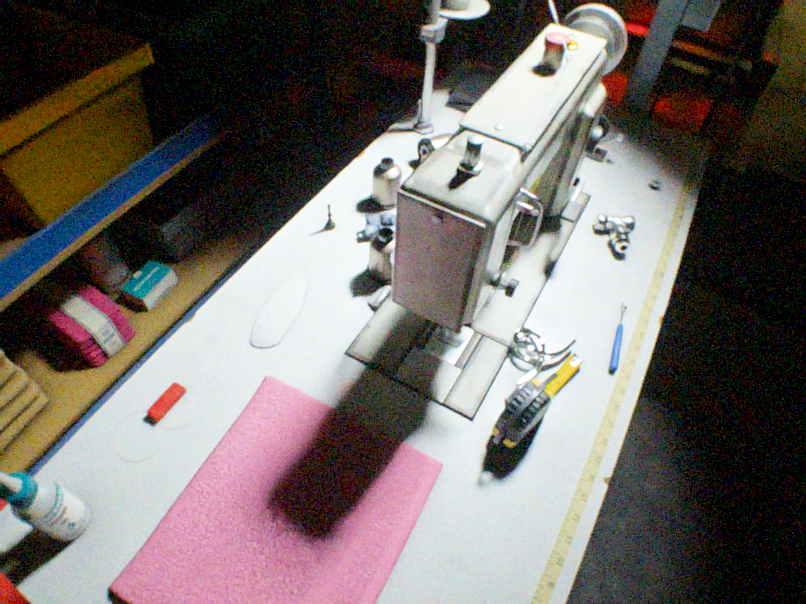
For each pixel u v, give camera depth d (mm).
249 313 685
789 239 1915
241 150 1656
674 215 836
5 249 957
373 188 799
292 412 588
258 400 600
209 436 579
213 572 484
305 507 526
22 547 494
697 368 1552
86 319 1233
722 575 763
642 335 684
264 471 548
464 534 524
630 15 1429
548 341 674
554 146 562
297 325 676
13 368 1086
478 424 600
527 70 578
